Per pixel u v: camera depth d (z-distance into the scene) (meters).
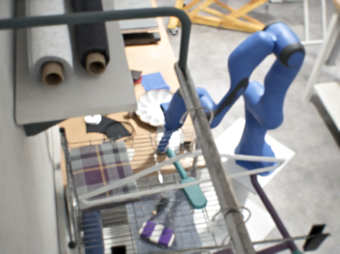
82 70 0.930
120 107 0.877
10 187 0.715
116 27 1.035
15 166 0.790
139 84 2.293
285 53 1.646
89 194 0.775
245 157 0.822
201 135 0.661
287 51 1.642
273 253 0.943
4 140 0.715
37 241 0.946
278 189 2.907
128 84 0.912
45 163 1.345
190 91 0.718
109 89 0.898
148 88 2.276
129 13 0.651
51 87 0.891
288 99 3.474
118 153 1.522
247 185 2.087
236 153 2.173
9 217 0.673
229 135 2.284
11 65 0.892
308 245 0.684
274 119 1.866
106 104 0.870
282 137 3.209
